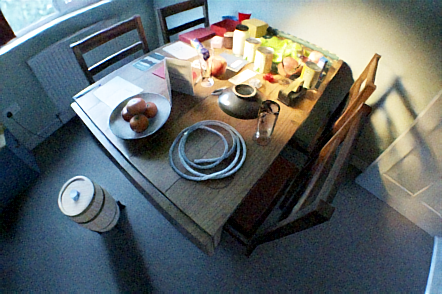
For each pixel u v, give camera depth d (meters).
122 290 0.903
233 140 0.614
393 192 1.151
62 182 1.275
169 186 0.522
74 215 0.741
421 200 1.001
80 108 0.734
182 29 1.185
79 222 0.792
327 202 0.330
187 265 1.027
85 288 0.874
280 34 1.099
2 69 0.929
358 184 1.360
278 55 0.917
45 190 1.220
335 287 0.938
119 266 0.985
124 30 0.893
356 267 1.000
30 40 1.007
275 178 0.854
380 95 0.998
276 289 0.953
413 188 1.021
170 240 1.108
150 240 1.098
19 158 1.081
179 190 0.517
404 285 0.883
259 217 0.779
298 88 0.748
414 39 0.675
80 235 1.064
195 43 0.911
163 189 0.516
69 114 1.640
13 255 0.889
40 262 0.908
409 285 0.876
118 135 0.569
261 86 0.792
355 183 1.365
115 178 1.331
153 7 1.731
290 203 0.624
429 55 0.663
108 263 0.986
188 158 0.577
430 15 0.553
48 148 1.455
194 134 0.630
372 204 1.258
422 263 0.951
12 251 0.903
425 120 0.751
